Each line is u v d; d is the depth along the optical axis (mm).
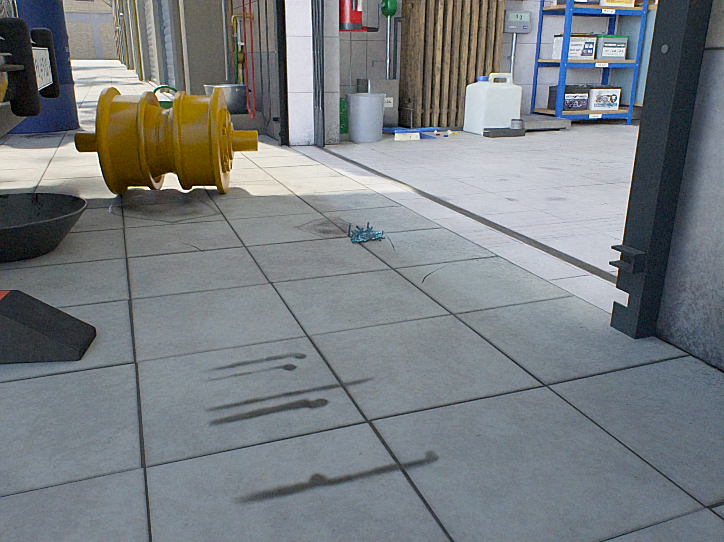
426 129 3809
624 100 4877
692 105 1022
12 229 1436
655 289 1120
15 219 1741
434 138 3897
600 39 4548
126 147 2089
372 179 2594
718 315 1026
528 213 2052
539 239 1761
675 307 1106
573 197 2292
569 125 4336
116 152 2092
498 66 4246
